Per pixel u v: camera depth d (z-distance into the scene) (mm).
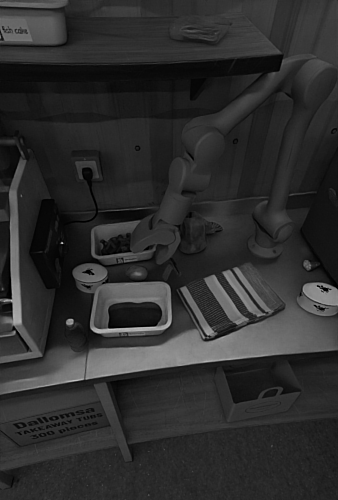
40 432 1115
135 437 1187
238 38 580
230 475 1329
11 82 739
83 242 979
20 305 617
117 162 914
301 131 675
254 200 1037
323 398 1285
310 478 1332
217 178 982
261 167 1017
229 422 1219
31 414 1000
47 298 768
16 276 619
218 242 979
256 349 737
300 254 943
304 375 1342
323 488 1315
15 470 1353
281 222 839
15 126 804
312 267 887
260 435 1421
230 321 765
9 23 508
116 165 923
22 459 1156
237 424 1215
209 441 1402
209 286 846
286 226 842
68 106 817
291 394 1115
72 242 978
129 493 1294
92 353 731
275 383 1317
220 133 584
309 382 1323
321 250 901
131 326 772
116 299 826
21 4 488
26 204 694
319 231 901
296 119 656
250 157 959
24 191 692
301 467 1354
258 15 709
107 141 877
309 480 1328
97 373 700
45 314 745
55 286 761
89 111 830
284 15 730
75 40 567
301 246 966
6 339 633
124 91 772
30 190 729
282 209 837
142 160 903
